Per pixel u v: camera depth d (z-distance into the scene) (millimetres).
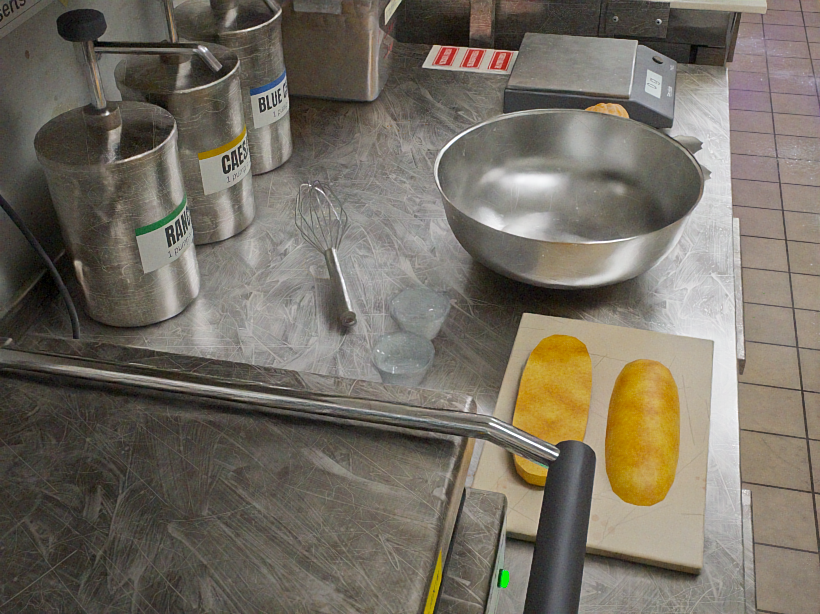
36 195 1143
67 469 646
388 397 693
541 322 1073
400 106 1513
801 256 2729
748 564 910
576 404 944
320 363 1045
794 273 2667
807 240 2789
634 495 871
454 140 1201
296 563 582
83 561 587
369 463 644
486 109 1500
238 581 573
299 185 1334
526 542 854
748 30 3962
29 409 691
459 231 1107
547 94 1432
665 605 801
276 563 583
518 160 1271
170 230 1057
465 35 1758
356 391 699
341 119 1484
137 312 1085
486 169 1254
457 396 693
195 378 684
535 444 646
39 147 1001
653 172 1219
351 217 1269
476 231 1070
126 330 1096
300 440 662
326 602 561
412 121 1474
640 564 834
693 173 1144
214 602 562
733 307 1106
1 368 722
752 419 2234
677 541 837
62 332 1096
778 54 3776
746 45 3848
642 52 1538
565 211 1260
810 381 2329
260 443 660
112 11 1255
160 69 1130
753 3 1624
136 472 642
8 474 643
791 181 3042
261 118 1312
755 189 3010
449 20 1748
